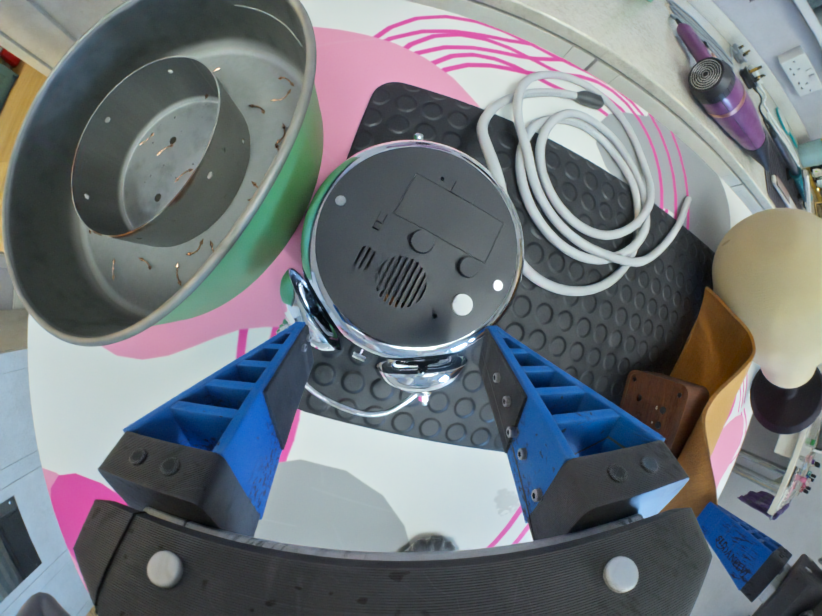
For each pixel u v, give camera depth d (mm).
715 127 265
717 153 299
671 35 247
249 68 178
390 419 208
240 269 150
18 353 493
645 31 240
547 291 215
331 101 190
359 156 136
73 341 101
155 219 131
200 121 177
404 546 223
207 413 60
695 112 257
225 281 146
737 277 171
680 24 224
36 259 113
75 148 138
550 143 207
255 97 182
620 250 212
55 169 125
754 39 209
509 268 146
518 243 148
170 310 109
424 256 141
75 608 461
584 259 209
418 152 137
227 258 126
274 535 210
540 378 83
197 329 192
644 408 203
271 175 109
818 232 93
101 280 175
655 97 277
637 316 228
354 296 138
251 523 56
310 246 136
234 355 197
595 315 222
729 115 217
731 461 289
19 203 96
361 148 192
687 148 232
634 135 213
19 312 697
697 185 236
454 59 197
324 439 208
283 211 151
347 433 210
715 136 266
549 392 73
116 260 177
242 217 109
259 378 74
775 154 296
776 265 128
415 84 196
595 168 213
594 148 216
